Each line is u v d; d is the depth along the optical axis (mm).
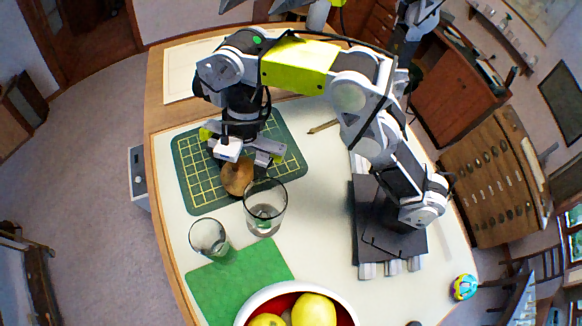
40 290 443
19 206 710
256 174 402
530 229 866
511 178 1039
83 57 1639
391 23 1772
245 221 443
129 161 853
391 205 426
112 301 851
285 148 376
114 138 1331
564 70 495
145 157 438
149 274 1024
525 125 1170
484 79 1181
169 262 359
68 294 701
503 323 599
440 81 1555
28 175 883
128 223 1119
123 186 1208
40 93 1050
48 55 844
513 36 926
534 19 572
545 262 828
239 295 371
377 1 1776
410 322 386
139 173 839
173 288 338
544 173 1016
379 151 253
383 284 432
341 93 205
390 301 415
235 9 1901
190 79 562
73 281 777
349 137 257
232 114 321
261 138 381
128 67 1661
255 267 402
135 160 858
